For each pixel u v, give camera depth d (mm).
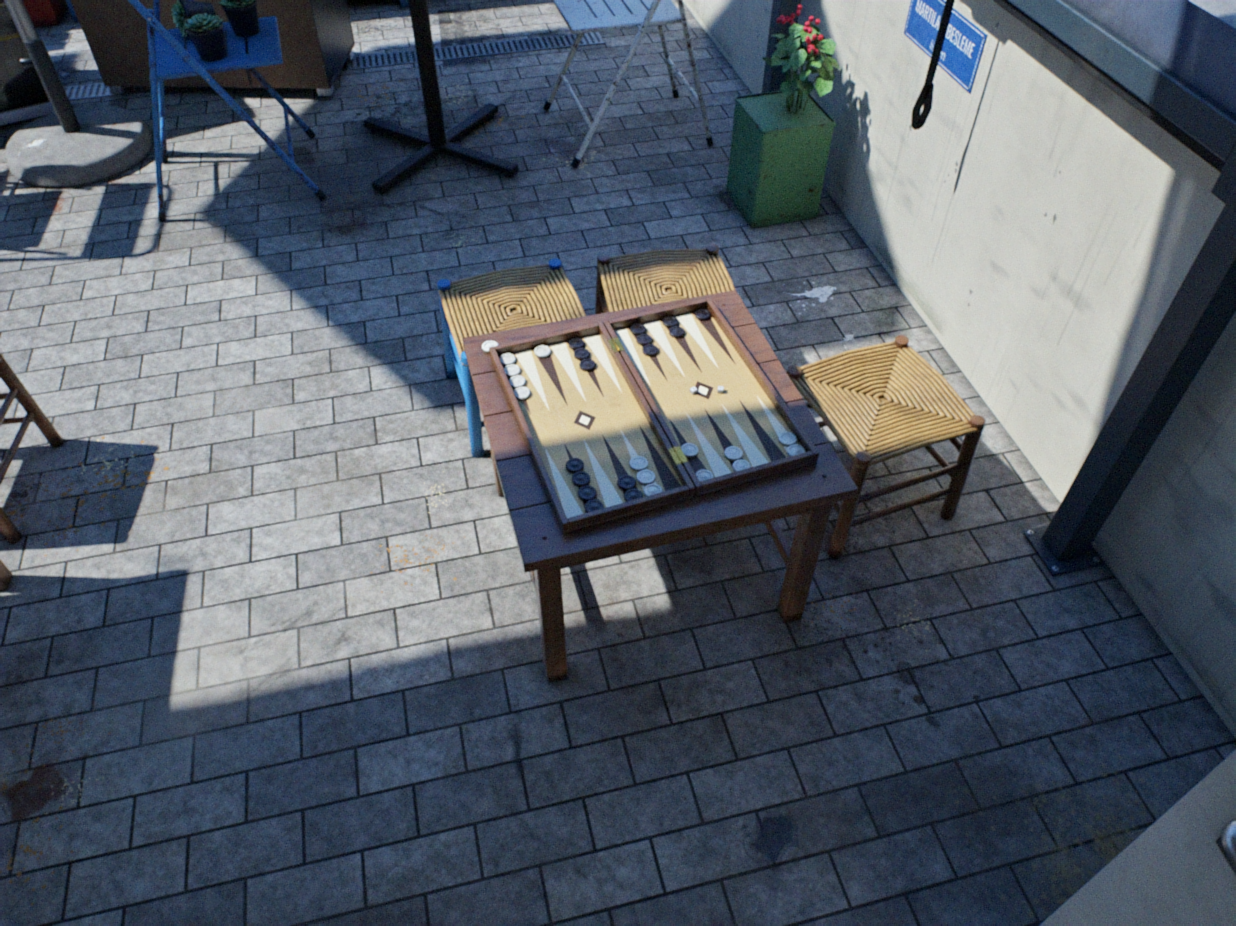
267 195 3074
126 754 1747
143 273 2778
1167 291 1748
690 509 1590
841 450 2294
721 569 2047
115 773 1721
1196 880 757
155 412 2374
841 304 2690
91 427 2336
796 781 1719
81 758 1741
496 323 2160
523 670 1874
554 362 1837
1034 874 1606
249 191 3091
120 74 3488
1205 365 1691
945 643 1921
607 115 3458
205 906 1564
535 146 3299
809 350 2550
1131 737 1780
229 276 2769
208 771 1726
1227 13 1556
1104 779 1723
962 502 2181
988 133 2194
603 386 1790
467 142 3317
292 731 1781
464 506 2166
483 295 2230
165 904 1565
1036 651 1909
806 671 1875
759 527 2128
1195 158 1630
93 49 3421
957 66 2261
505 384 1762
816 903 1573
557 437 1697
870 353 2090
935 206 2474
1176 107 1544
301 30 3345
